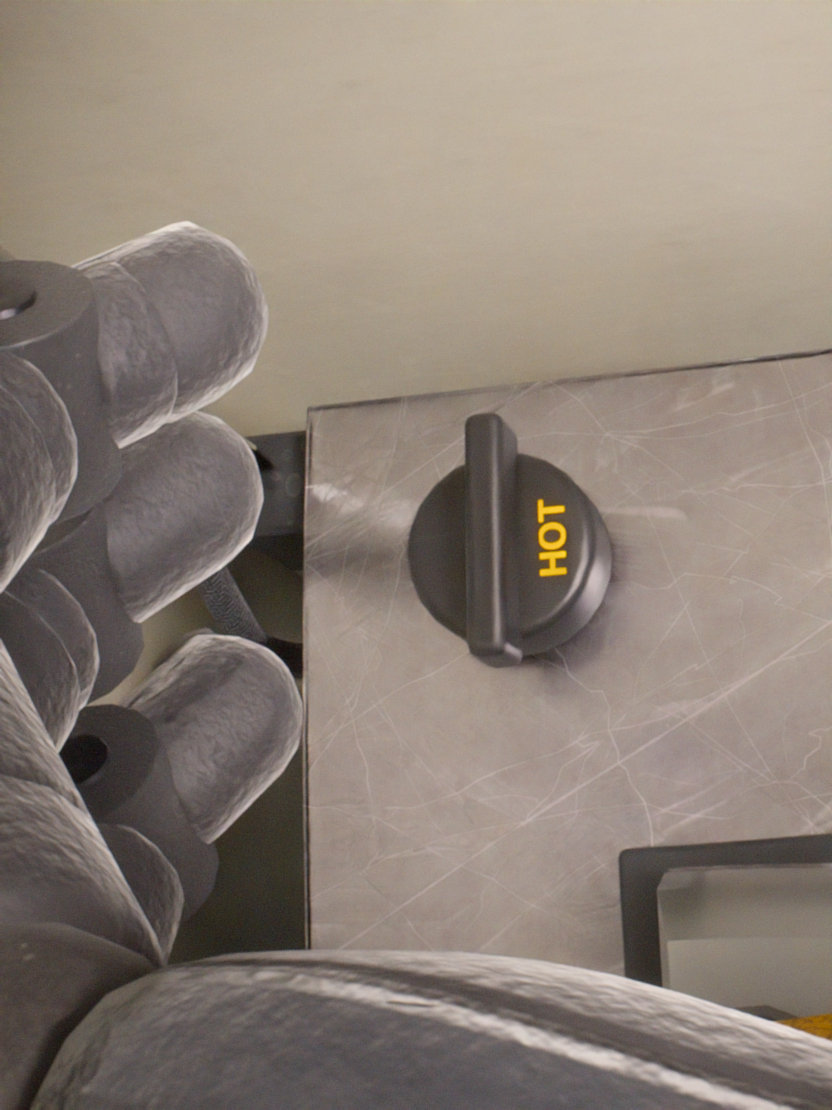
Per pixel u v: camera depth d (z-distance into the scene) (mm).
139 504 137
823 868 437
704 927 407
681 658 499
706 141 474
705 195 504
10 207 476
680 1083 54
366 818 492
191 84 423
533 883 479
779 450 519
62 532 129
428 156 469
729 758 486
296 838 816
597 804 486
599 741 493
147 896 130
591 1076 54
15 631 121
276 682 150
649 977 459
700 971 401
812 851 466
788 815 477
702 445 523
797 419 522
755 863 467
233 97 431
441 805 491
